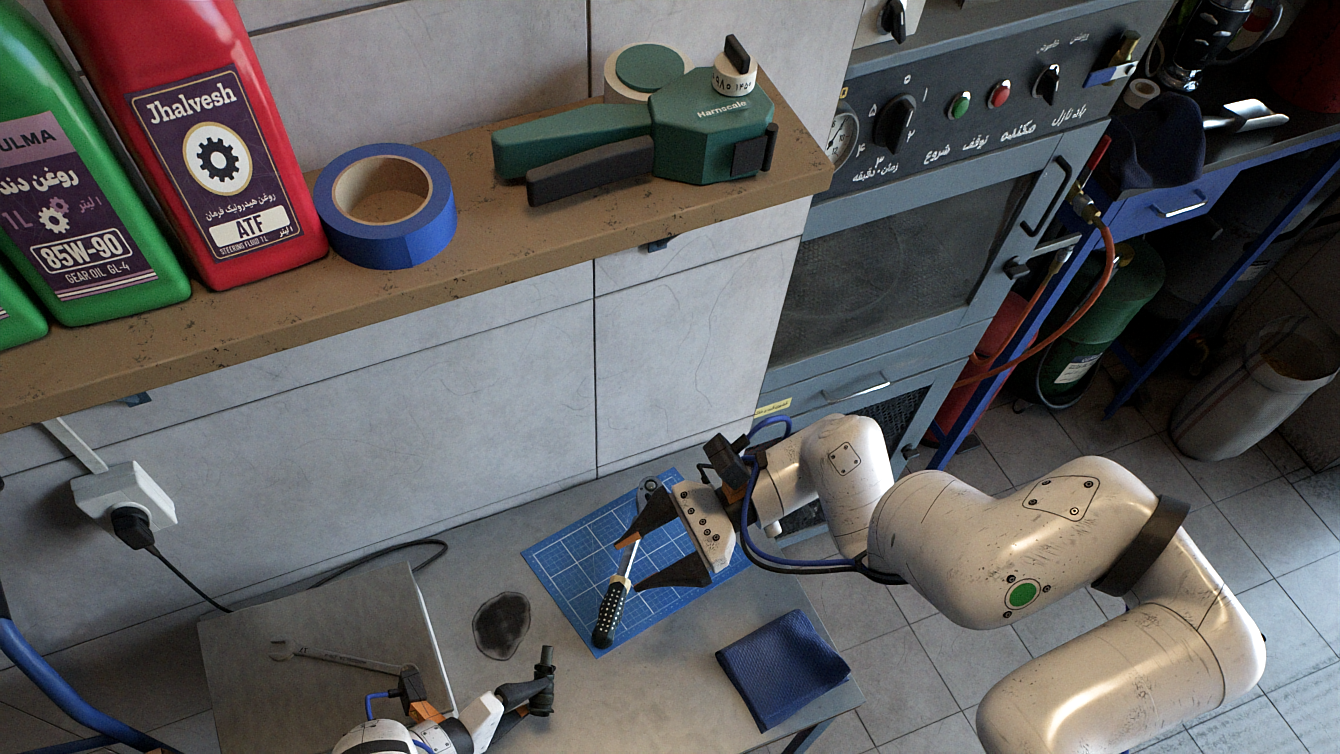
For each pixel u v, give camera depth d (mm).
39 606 894
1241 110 1382
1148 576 454
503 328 803
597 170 560
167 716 1228
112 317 528
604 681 1000
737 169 577
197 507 855
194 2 404
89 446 732
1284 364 2062
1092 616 2013
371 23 525
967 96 935
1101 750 448
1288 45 1385
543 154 566
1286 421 2204
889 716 1905
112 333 529
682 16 600
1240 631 420
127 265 500
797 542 2075
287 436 816
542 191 555
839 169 962
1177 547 433
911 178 1018
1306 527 2122
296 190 506
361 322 556
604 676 1002
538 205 564
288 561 1003
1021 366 2116
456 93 585
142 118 433
